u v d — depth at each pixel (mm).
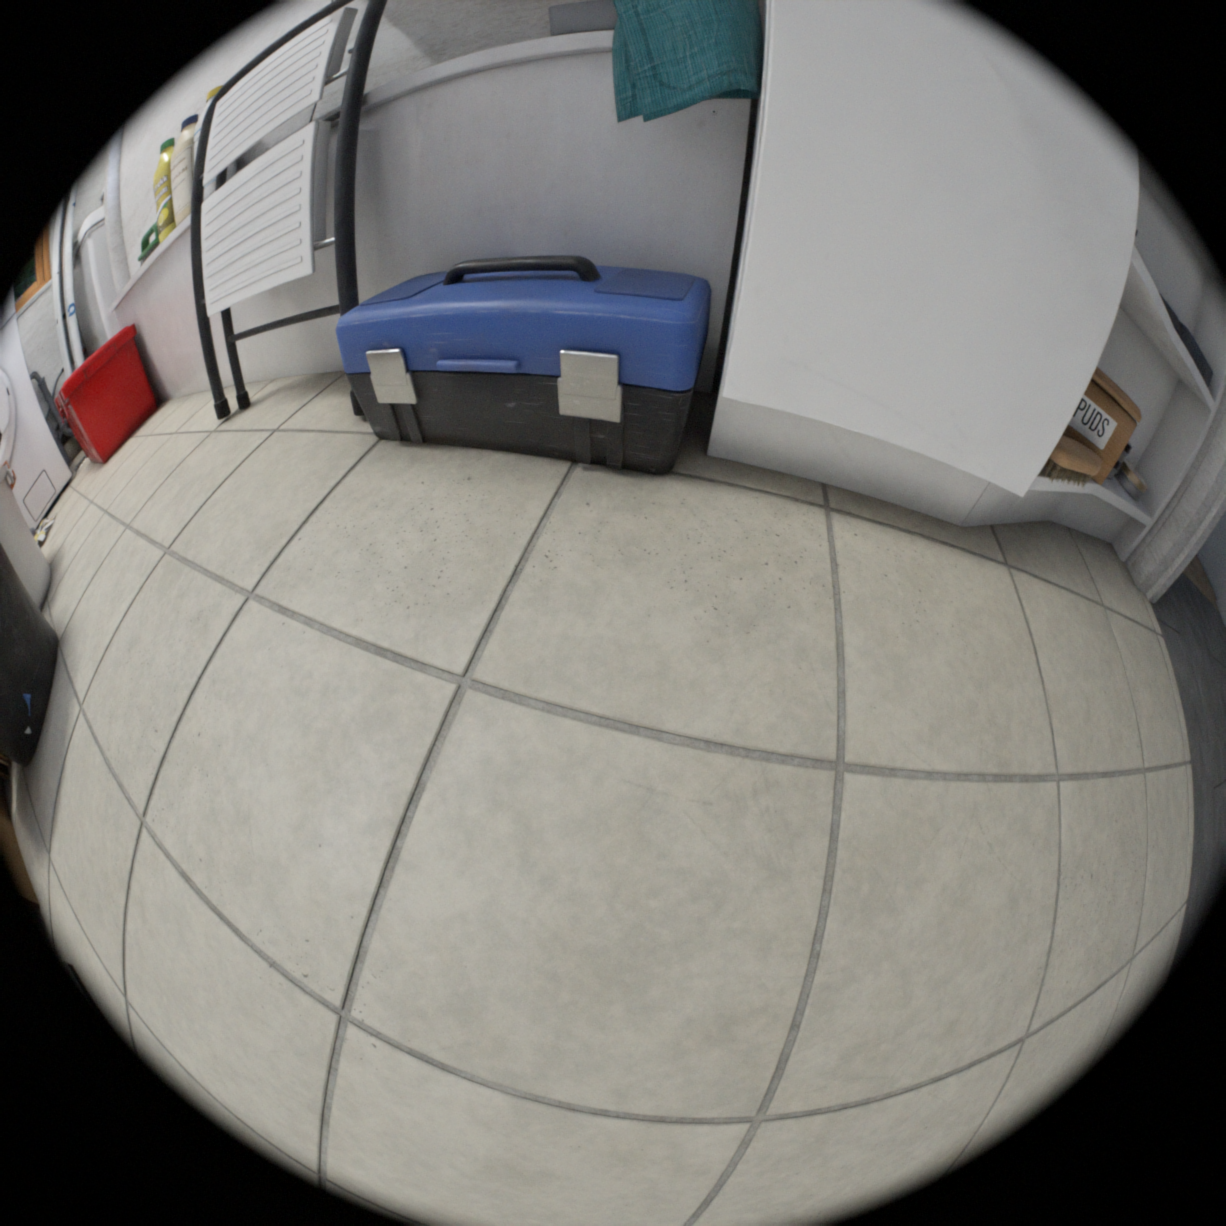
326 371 490
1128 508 252
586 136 227
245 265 255
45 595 200
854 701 216
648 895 156
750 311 204
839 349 204
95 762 125
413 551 273
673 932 144
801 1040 101
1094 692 203
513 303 236
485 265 264
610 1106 81
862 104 82
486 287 262
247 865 133
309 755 181
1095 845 122
